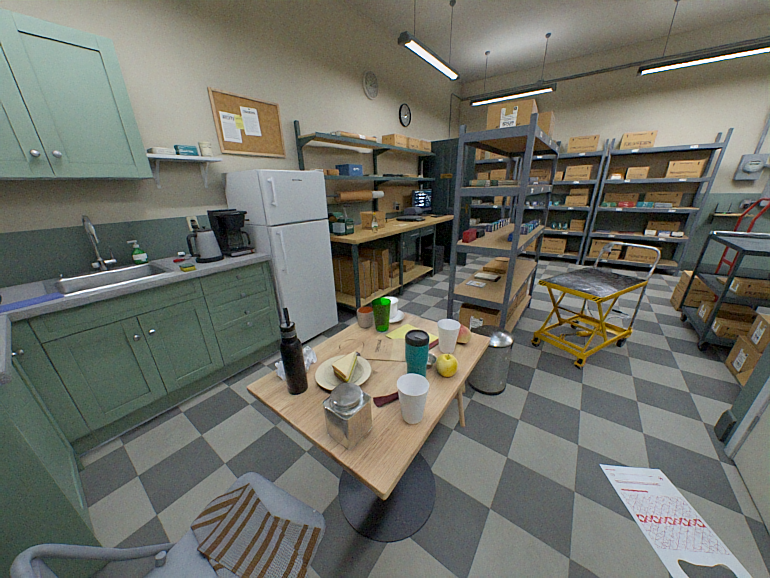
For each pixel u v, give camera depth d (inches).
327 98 115.38
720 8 121.88
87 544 38.75
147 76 69.85
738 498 47.46
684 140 152.74
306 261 91.48
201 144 78.15
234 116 87.60
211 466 55.94
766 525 43.00
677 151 155.02
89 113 55.72
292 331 32.00
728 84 137.91
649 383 75.70
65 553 21.15
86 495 50.80
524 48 157.07
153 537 44.38
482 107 207.71
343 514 47.09
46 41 49.62
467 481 51.93
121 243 72.36
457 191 74.52
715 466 53.01
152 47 69.47
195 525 30.31
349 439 26.62
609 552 41.13
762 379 51.49
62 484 36.94
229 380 81.51
